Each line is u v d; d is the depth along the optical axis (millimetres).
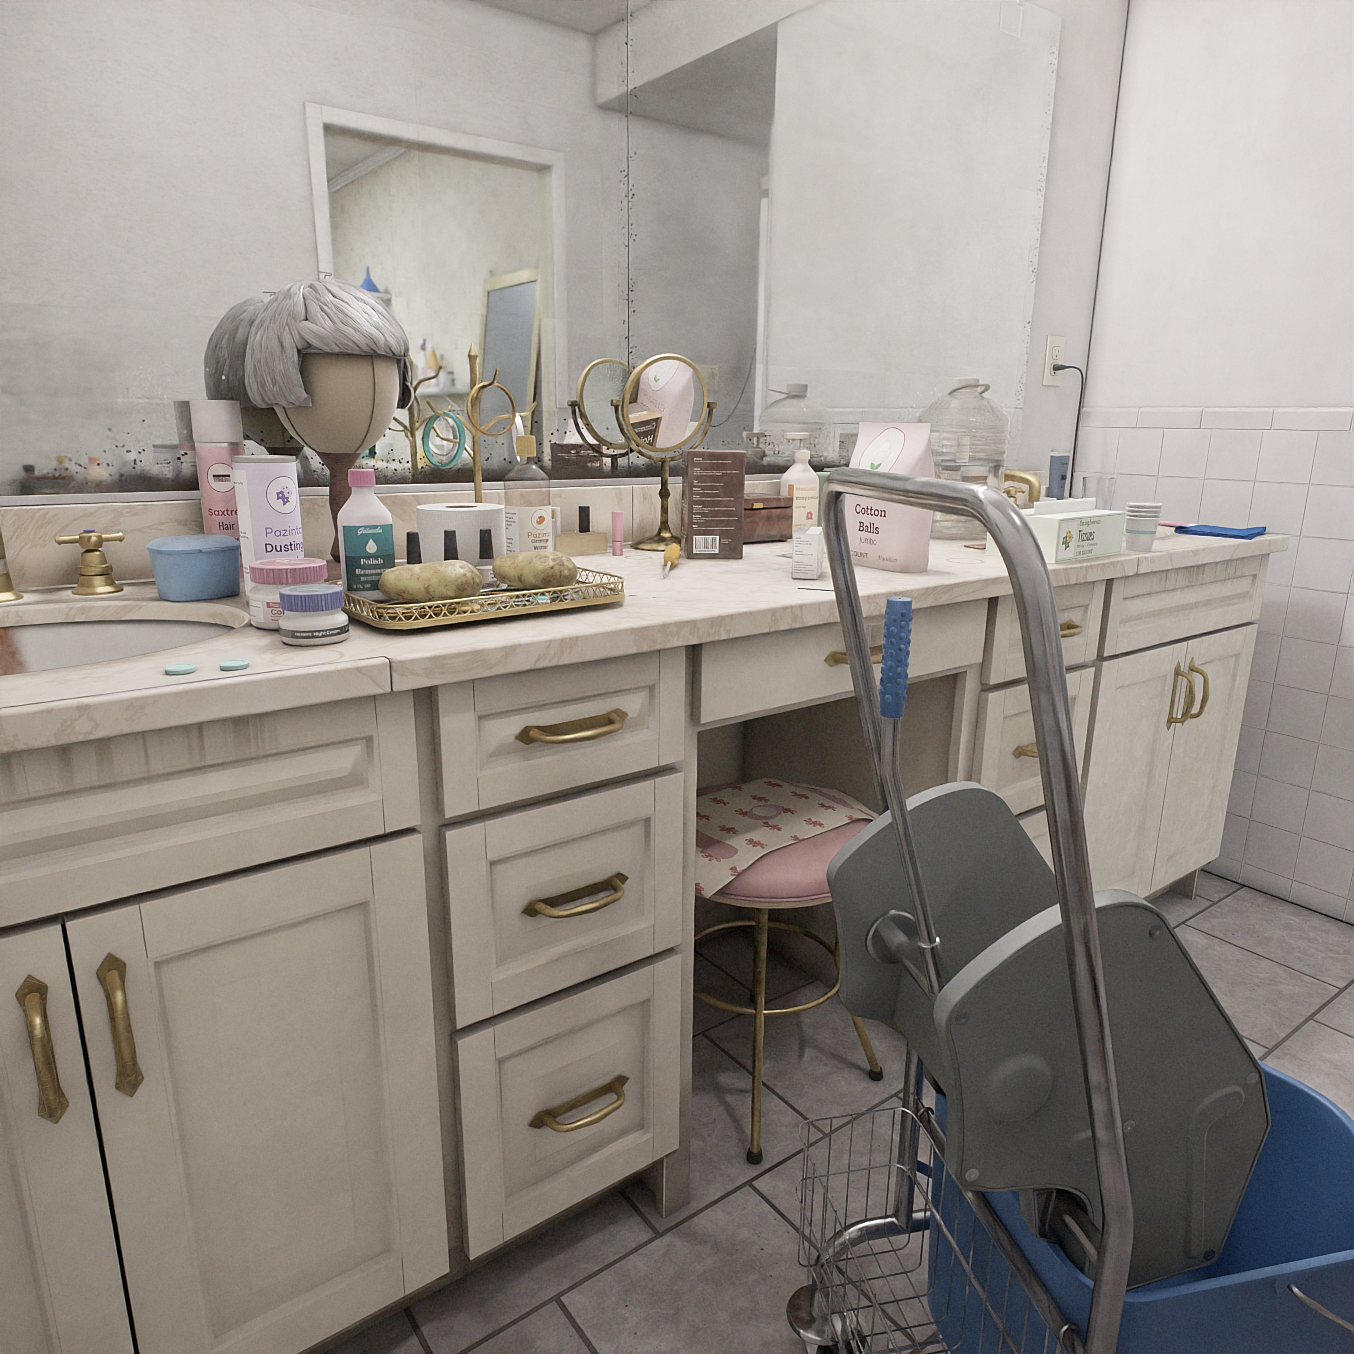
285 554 1059
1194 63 2105
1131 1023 695
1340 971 1911
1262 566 1949
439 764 936
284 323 1106
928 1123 981
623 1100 1132
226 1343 926
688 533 1477
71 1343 835
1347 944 2011
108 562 1195
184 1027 842
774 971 1883
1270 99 1999
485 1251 1095
